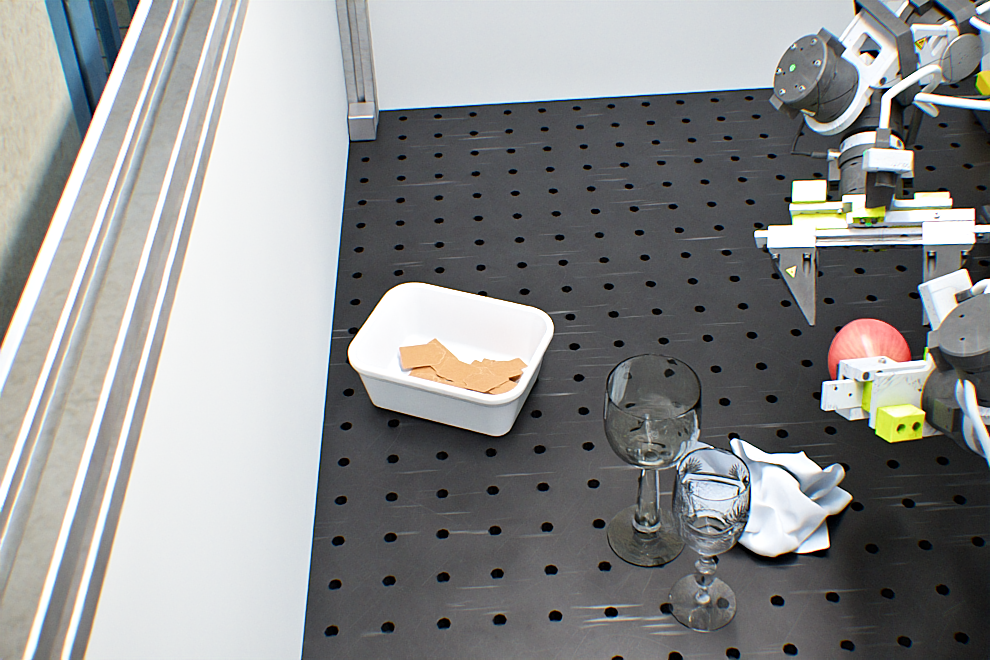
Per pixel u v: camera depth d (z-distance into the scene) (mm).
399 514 1215
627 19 1749
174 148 572
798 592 1127
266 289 1015
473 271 1509
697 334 1406
